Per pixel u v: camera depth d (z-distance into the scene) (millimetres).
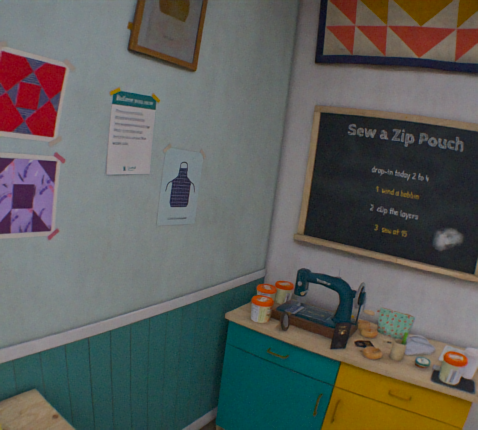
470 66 1579
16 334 1038
